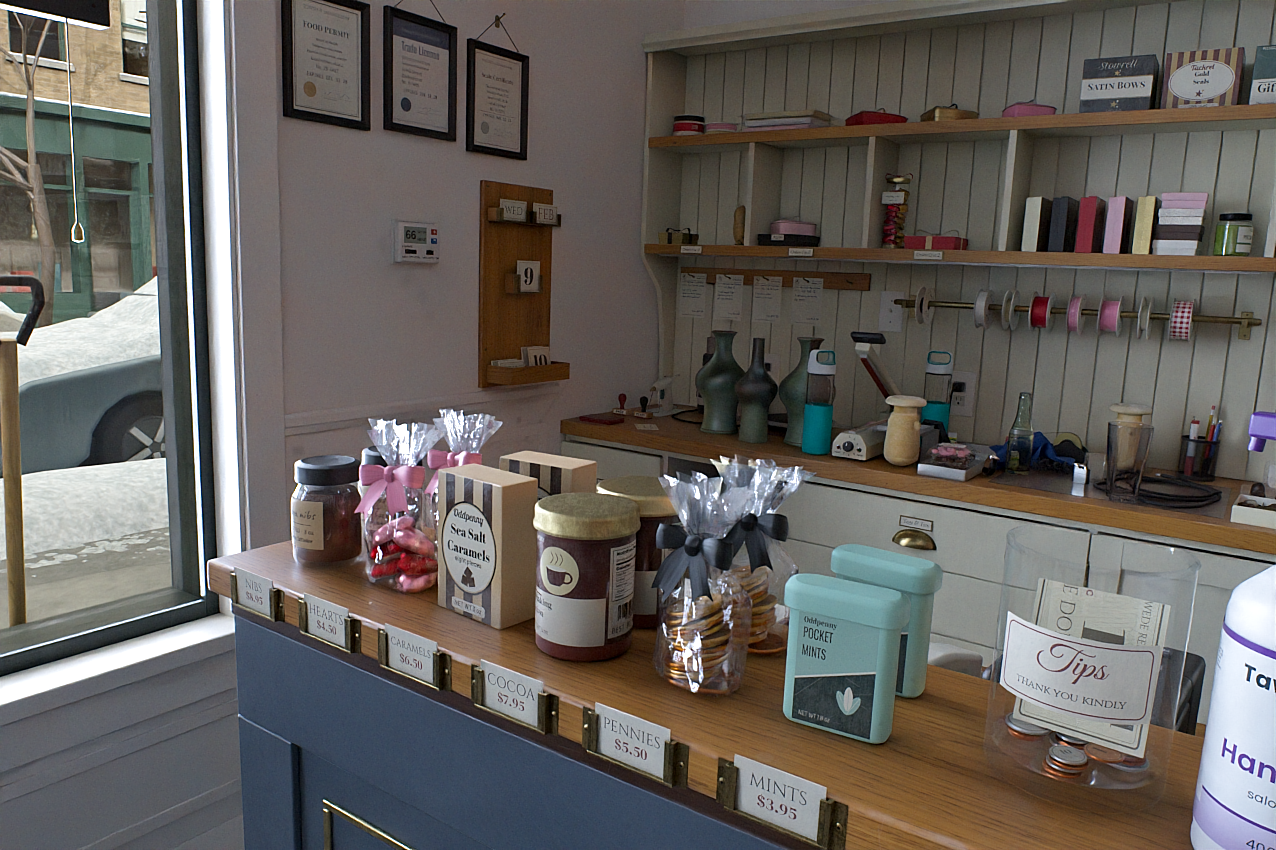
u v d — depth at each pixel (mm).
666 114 2879
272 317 1863
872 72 2592
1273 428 389
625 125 2756
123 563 4032
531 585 670
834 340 2754
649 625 663
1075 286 2357
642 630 662
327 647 721
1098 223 2220
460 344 2321
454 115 2186
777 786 472
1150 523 1823
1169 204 2091
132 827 1765
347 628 664
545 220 2445
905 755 500
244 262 1797
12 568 1792
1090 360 2357
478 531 655
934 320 2575
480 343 2364
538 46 2410
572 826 596
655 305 3009
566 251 2609
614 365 2867
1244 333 2154
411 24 2060
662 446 2483
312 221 1928
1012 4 2170
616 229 2786
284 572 753
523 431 2550
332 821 768
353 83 1958
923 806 452
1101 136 2281
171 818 1830
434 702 661
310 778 779
